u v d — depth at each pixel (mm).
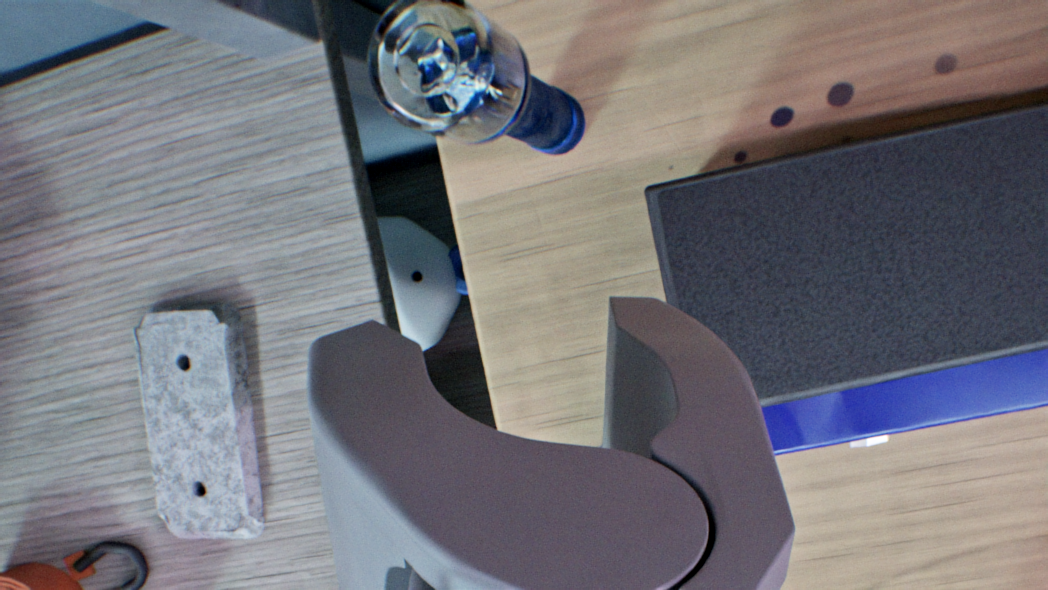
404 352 236
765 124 477
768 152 479
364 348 240
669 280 379
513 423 536
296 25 596
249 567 722
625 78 484
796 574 526
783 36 466
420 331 1199
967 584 510
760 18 465
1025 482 493
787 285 377
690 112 482
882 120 466
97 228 682
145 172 666
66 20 614
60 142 672
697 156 486
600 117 490
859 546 516
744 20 467
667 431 211
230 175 655
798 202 371
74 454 728
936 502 504
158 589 741
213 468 694
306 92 632
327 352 240
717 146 483
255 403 690
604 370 520
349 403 216
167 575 737
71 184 678
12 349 717
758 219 373
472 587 183
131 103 656
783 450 462
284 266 663
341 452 204
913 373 384
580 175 499
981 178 367
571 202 503
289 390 683
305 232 655
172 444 696
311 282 662
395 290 1161
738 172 370
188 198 664
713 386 224
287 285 666
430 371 1330
